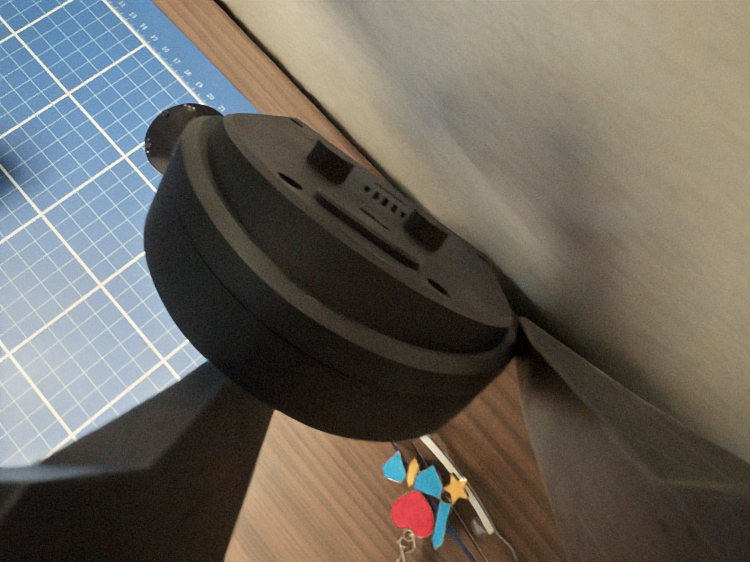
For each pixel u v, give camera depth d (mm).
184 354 258
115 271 267
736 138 137
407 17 210
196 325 96
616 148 170
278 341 91
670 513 67
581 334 269
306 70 320
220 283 92
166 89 297
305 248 90
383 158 317
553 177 204
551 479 104
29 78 294
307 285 91
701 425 238
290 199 91
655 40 136
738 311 176
